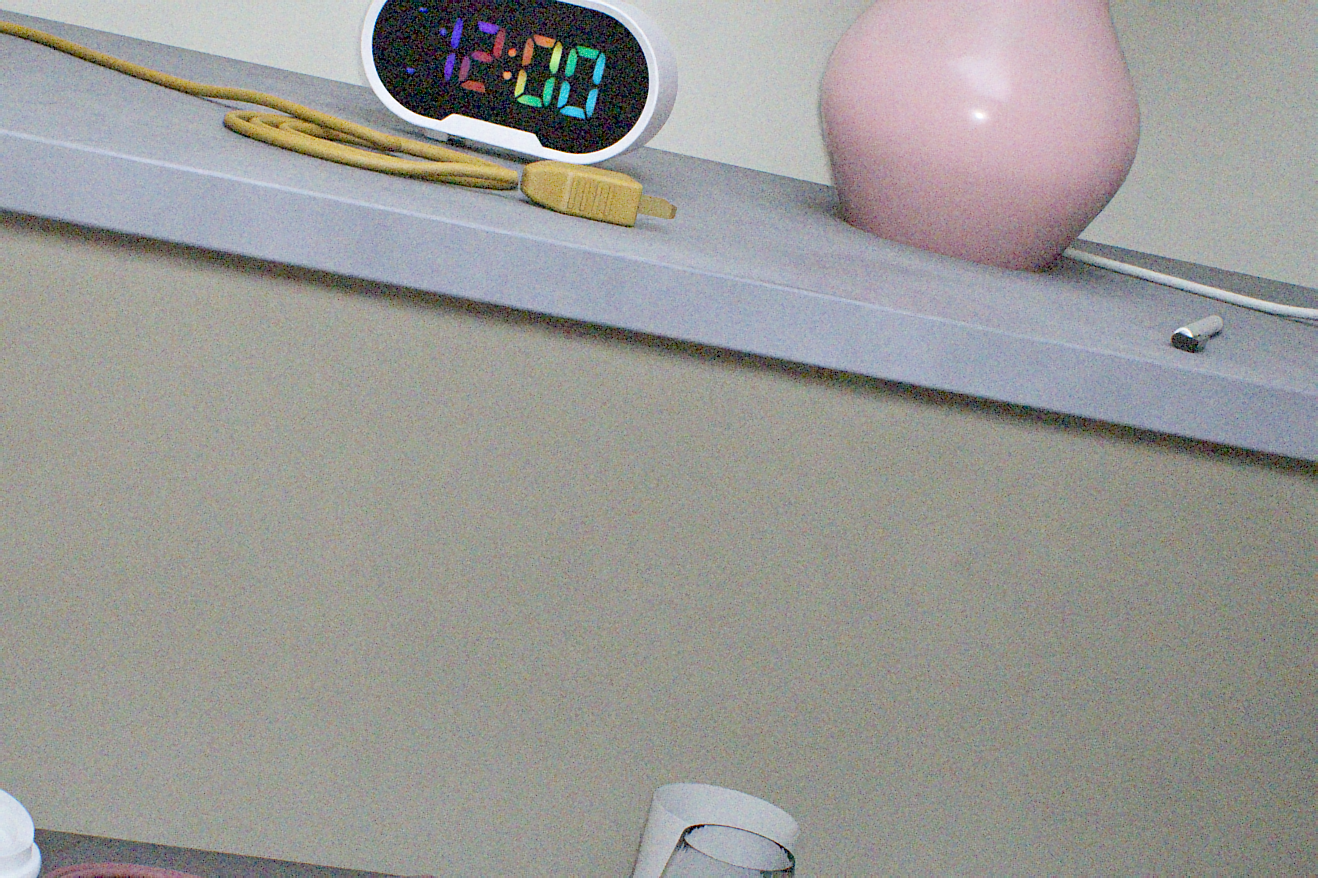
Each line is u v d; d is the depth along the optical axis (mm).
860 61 1284
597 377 1516
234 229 991
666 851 1448
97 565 1475
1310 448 1117
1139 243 1574
